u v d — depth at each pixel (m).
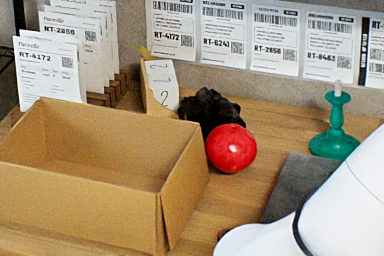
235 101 2.226
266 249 1.213
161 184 1.962
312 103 2.197
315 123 2.126
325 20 2.101
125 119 1.950
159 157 1.955
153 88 2.127
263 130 2.115
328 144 2.016
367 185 1.130
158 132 1.931
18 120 2.144
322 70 2.150
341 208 1.143
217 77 2.266
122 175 1.997
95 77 2.195
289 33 2.147
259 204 1.892
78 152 2.031
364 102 2.146
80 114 1.989
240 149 1.924
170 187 1.745
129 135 1.962
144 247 1.740
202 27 2.226
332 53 2.126
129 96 2.275
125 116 1.947
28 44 2.077
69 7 2.220
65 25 2.170
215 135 1.949
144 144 1.957
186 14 2.229
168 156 1.946
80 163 2.041
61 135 2.031
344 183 1.152
